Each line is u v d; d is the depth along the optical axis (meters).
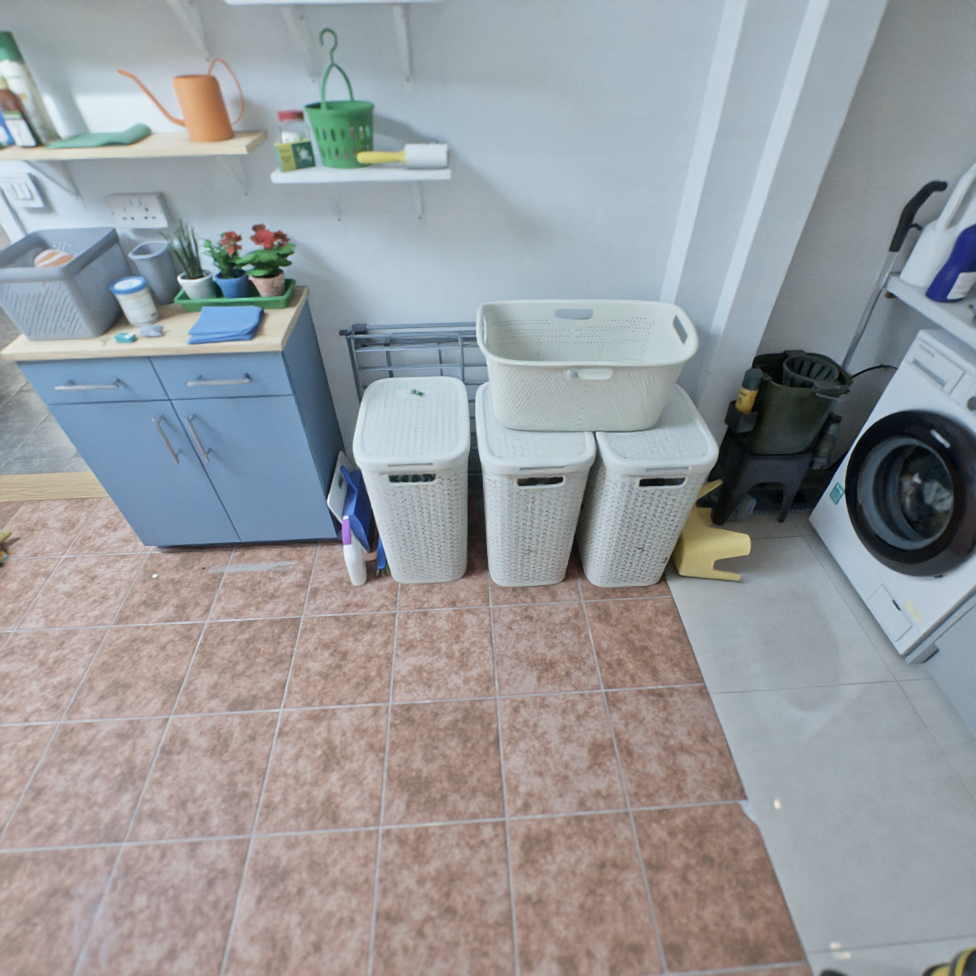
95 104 1.319
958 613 1.472
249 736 1.501
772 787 1.399
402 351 1.853
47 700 1.577
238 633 1.745
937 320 1.475
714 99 1.338
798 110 1.258
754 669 1.646
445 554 1.778
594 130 1.428
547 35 1.284
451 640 1.725
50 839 1.313
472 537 2.052
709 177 1.418
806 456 1.878
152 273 1.493
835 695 1.583
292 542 2.035
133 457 1.642
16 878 1.253
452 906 1.217
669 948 1.160
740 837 1.315
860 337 1.741
